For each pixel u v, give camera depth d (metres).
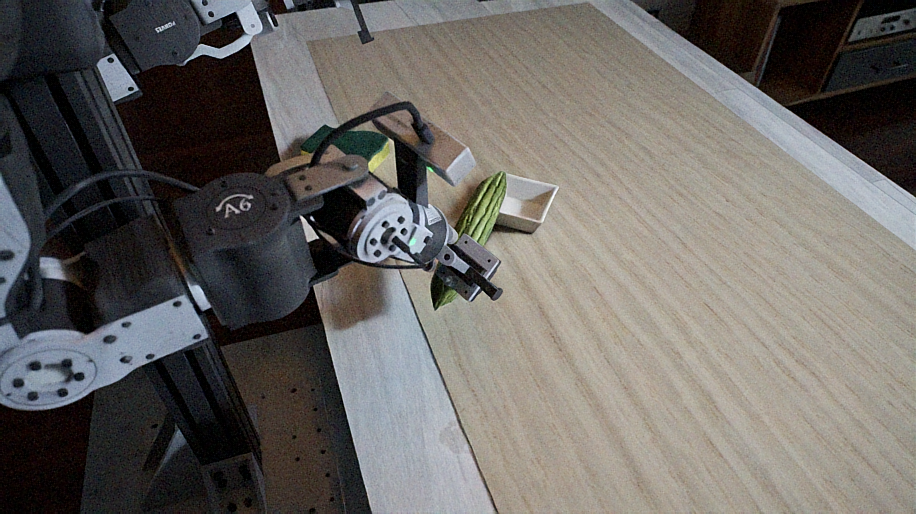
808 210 0.780
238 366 0.936
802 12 2.213
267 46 1.112
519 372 0.594
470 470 0.522
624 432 0.547
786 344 0.622
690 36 2.170
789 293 0.674
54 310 0.358
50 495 1.265
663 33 1.169
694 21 2.204
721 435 0.546
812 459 0.530
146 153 2.167
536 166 0.844
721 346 0.619
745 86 1.020
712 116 0.945
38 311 0.329
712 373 0.595
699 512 0.496
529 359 0.605
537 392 0.577
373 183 0.413
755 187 0.814
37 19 0.328
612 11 1.244
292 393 0.890
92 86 0.426
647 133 0.908
